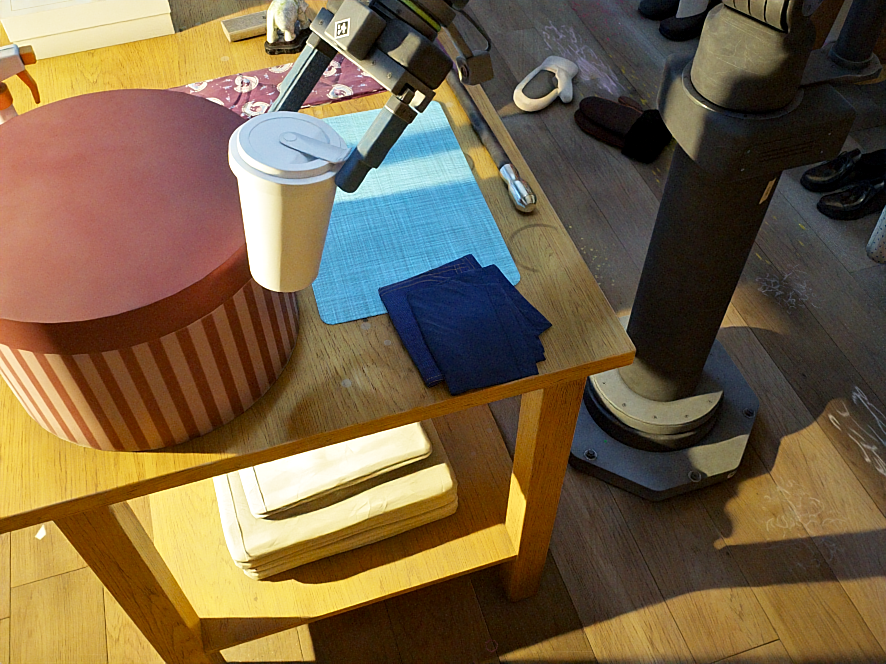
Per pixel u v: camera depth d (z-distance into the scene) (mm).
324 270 1052
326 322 998
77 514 934
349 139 1218
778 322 2045
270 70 1318
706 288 1454
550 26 2886
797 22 1087
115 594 1095
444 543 1441
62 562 1649
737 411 1822
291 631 1564
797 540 1682
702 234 1363
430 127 1237
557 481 1257
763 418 1867
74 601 1600
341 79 1305
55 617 1580
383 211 1121
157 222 793
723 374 1769
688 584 1623
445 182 1159
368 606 1594
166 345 778
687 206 1345
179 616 1202
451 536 1449
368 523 1374
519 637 1558
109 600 1601
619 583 1625
